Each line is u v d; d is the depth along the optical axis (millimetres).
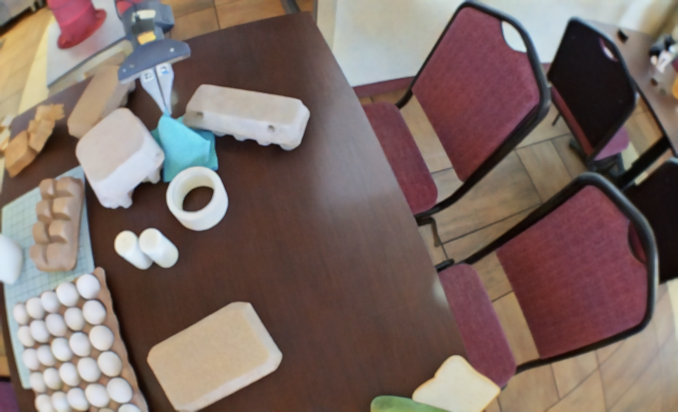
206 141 632
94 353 498
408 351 565
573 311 651
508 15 674
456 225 1470
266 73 791
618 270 527
